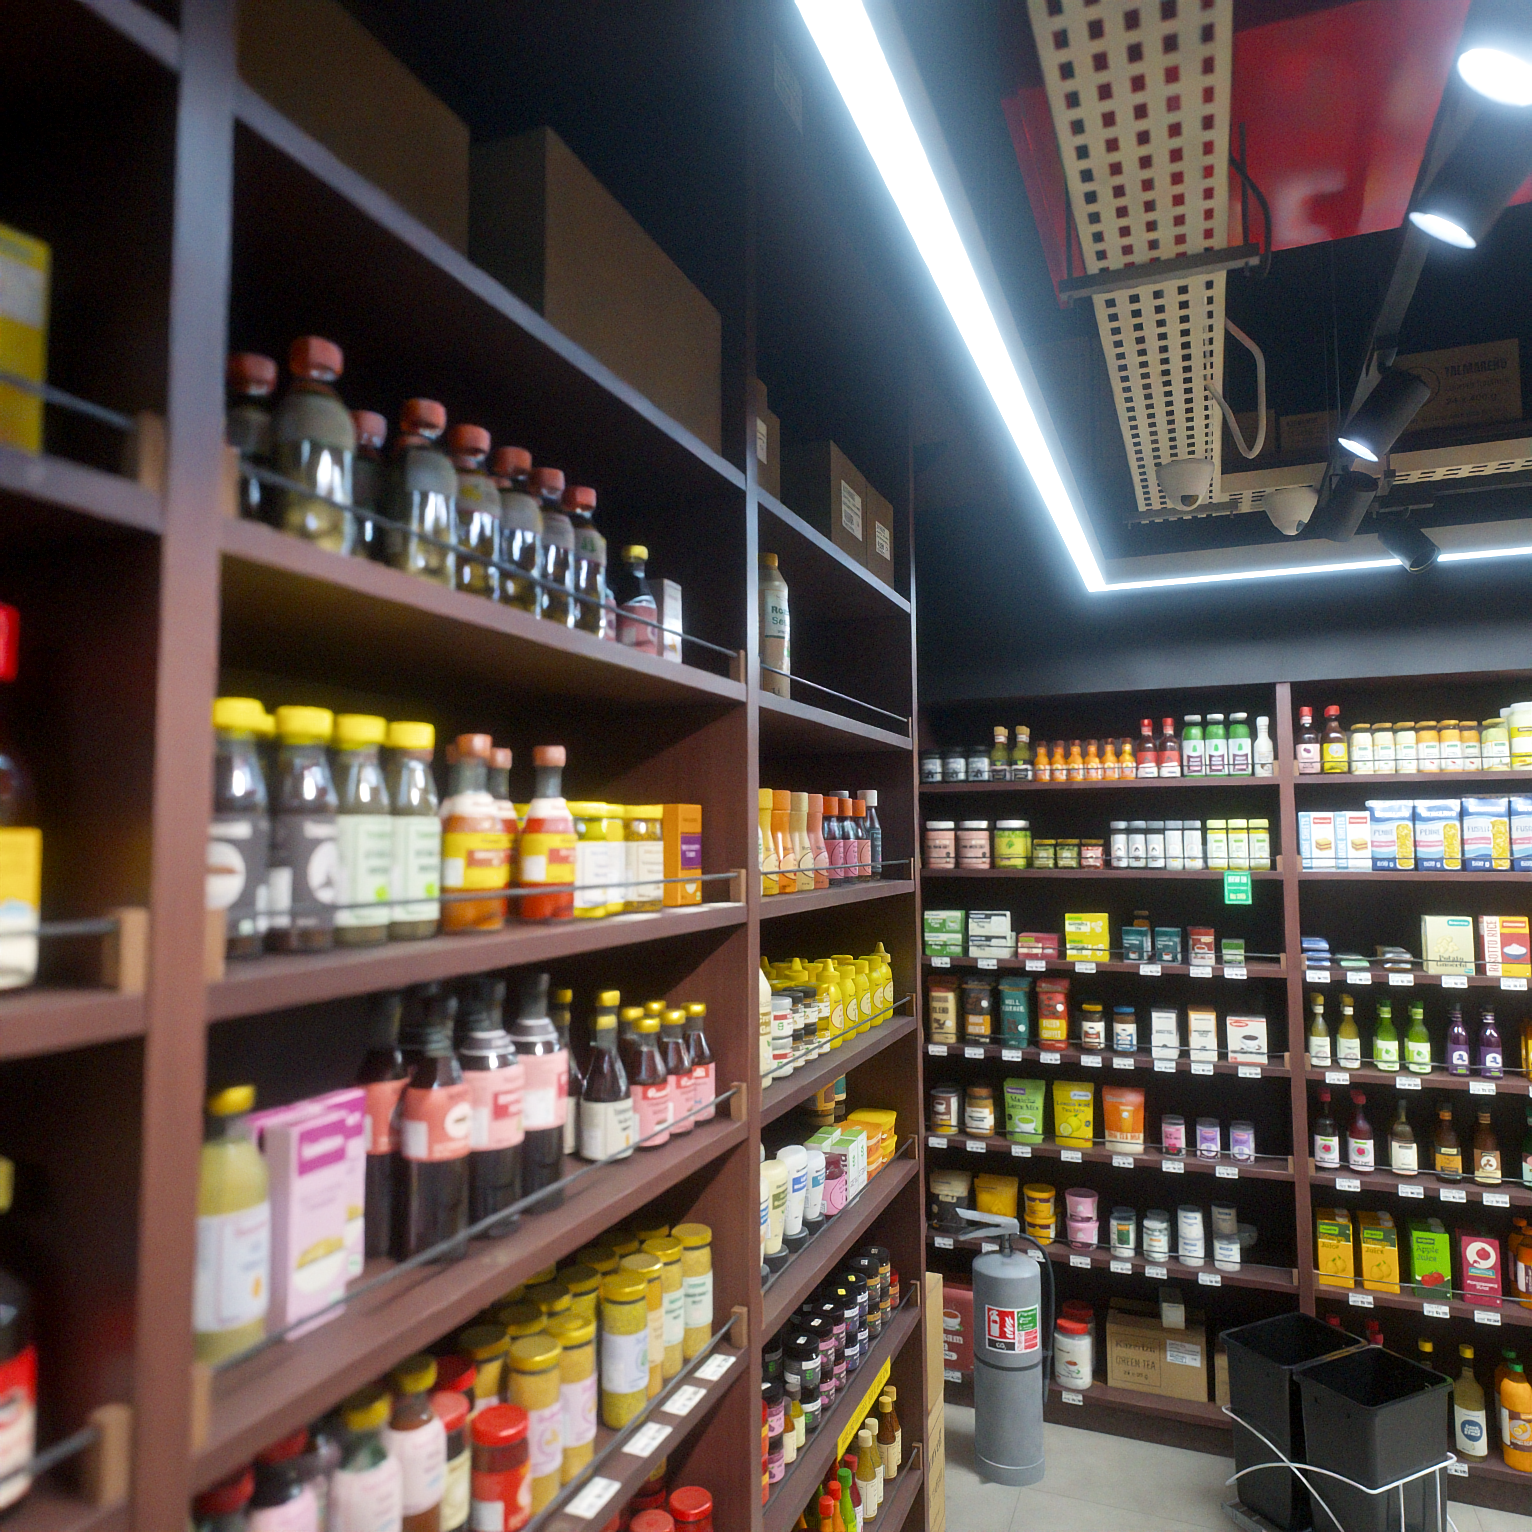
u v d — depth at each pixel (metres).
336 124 0.958
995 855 3.741
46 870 0.704
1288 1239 3.614
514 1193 1.063
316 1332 0.851
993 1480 3.200
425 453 0.997
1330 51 1.390
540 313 1.144
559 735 1.654
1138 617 3.535
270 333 1.065
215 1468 0.695
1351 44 1.378
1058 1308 3.876
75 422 0.721
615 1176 1.241
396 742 0.997
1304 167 1.631
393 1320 0.871
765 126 1.722
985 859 3.750
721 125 1.613
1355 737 3.334
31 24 0.662
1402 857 3.235
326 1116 0.884
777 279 2.193
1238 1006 3.716
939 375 3.309
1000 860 3.716
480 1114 1.047
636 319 1.333
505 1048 1.075
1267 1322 3.154
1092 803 3.941
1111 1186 3.835
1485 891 3.465
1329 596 3.326
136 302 0.706
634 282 1.332
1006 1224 3.309
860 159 2.887
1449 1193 3.128
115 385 0.708
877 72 0.969
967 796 4.116
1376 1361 2.985
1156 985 3.820
